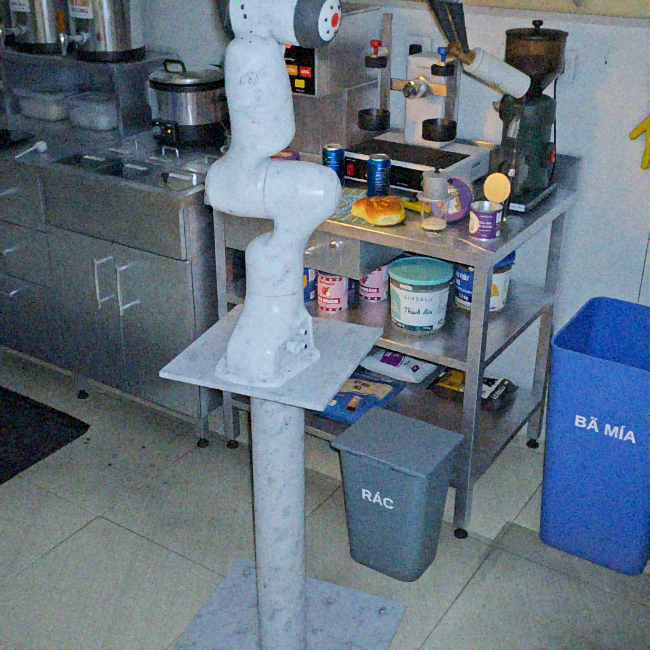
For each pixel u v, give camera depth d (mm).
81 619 2245
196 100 2930
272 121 1513
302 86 2517
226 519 2602
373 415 2396
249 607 2268
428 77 2557
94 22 3004
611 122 2477
